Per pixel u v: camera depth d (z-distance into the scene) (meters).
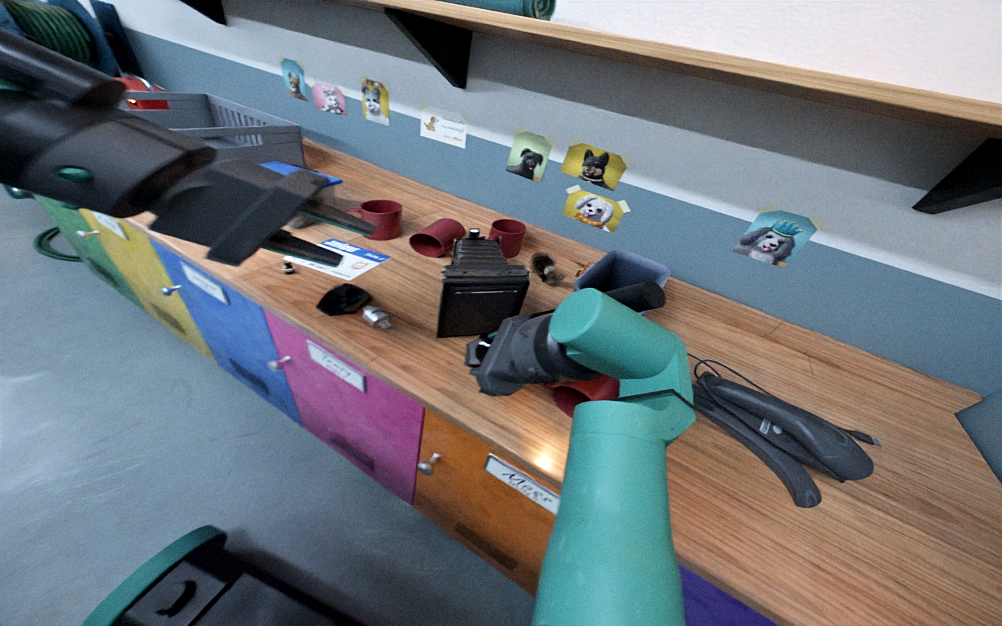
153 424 0.984
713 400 0.534
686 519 0.389
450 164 0.913
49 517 0.781
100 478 0.857
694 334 0.697
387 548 0.848
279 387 0.879
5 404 0.955
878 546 0.404
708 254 0.721
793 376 0.643
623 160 0.705
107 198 0.221
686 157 0.652
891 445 0.543
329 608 0.650
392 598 0.775
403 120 0.913
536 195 0.840
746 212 0.651
